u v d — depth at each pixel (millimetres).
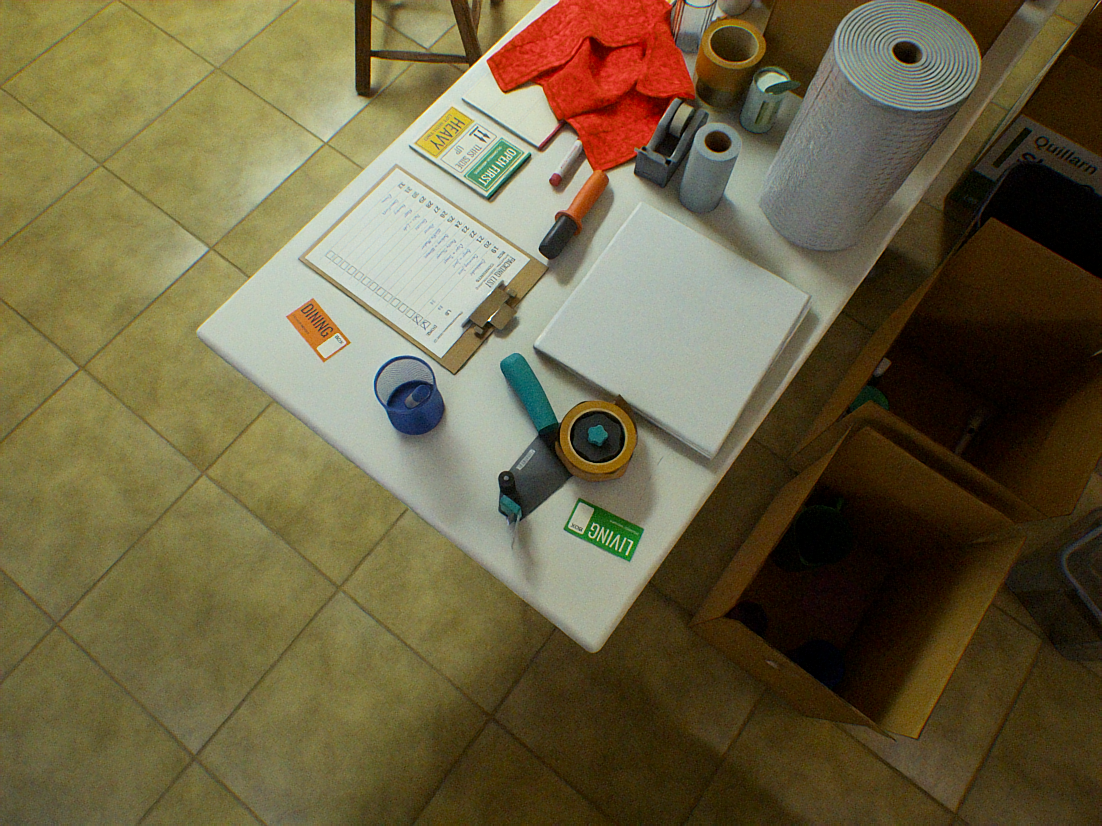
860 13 911
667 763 1568
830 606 1668
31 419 1813
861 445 1391
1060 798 1555
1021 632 1670
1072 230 1712
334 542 1719
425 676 1621
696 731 1590
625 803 1541
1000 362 1721
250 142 2107
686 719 1598
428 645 1643
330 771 1554
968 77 880
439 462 1022
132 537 1717
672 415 1027
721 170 1069
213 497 1752
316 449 1796
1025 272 1496
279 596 1675
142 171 2068
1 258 1966
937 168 1206
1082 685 1633
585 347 1061
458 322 1092
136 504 1744
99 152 2088
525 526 993
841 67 881
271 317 1095
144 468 1774
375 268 1122
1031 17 1320
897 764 1573
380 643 1643
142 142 2102
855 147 936
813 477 1422
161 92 2164
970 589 1300
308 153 2097
